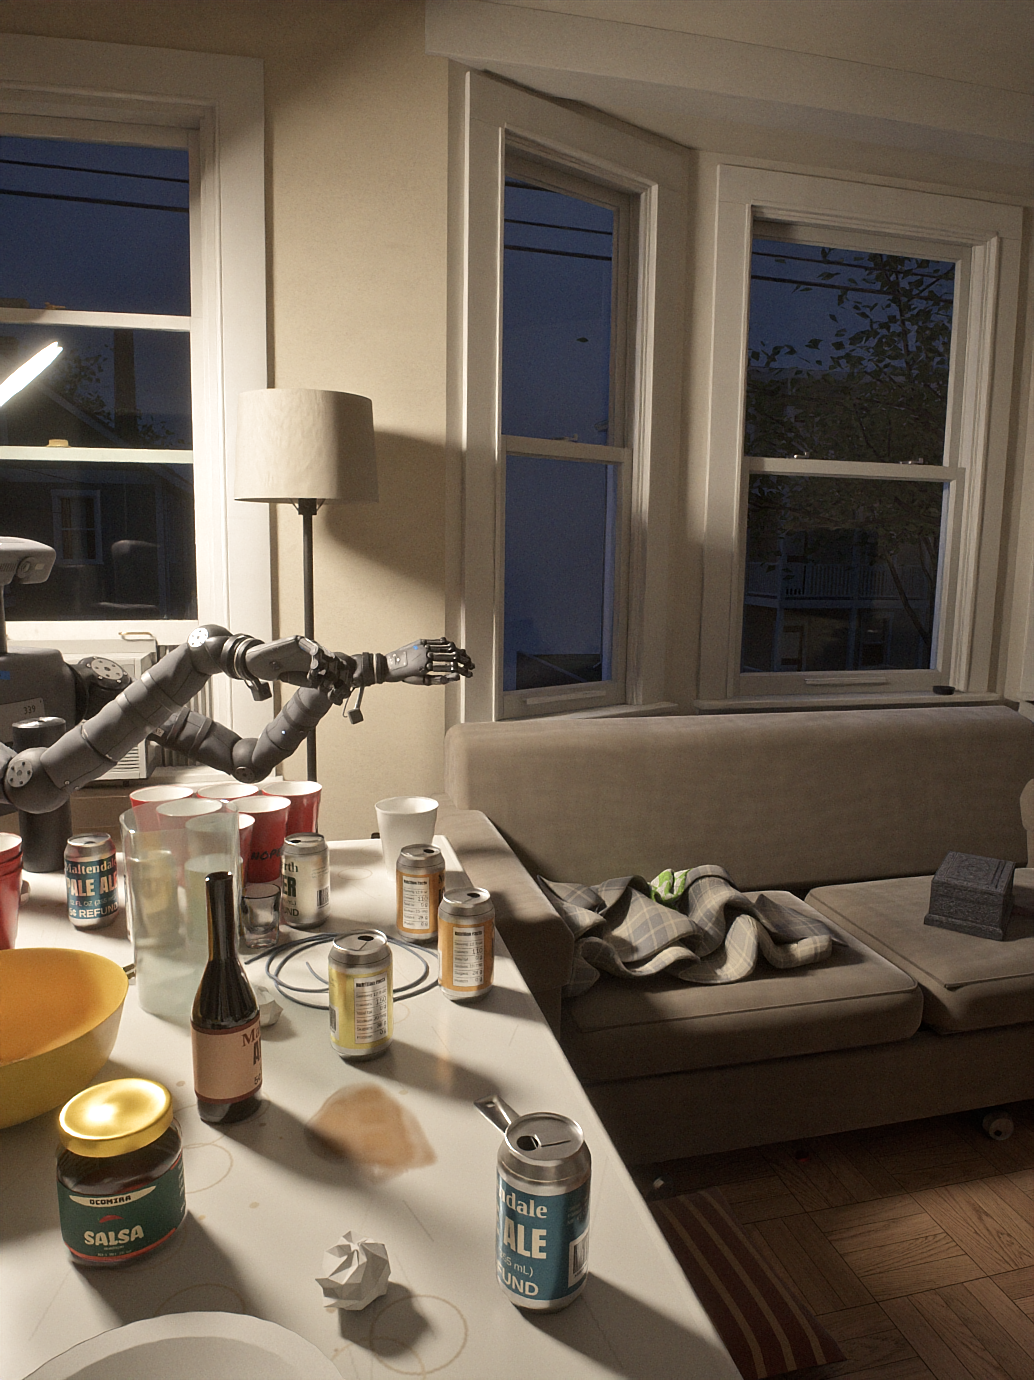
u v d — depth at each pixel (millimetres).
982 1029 1898
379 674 1723
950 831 2532
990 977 1863
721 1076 1746
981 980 1853
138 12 2086
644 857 2322
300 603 2375
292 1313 620
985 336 3140
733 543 3011
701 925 1885
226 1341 566
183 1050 950
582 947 1735
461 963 1048
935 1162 1895
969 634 3273
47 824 1446
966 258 3163
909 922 2089
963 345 3209
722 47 2392
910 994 1811
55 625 2278
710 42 2383
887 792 2494
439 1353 590
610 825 2307
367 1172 768
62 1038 936
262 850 1414
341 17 2189
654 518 2888
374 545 2397
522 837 2254
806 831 2430
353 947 931
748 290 2926
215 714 2378
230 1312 619
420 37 2237
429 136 2277
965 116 2581
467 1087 895
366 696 2450
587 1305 631
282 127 2197
